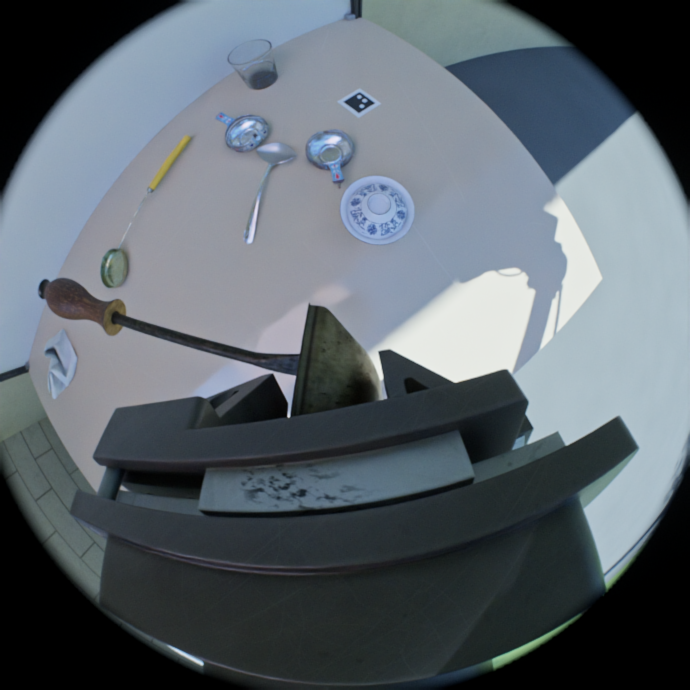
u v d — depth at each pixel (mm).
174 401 53
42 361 493
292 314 451
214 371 468
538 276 427
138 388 481
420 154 408
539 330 440
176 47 225
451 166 408
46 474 791
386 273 438
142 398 484
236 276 445
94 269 451
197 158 417
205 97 395
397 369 86
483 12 484
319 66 383
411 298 442
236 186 424
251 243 437
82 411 502
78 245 444
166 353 468
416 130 401
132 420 50
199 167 420
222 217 432
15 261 272
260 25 283
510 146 394
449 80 377
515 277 430
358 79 387
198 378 471
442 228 425
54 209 310
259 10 236
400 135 404
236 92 394
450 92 383
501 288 433
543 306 434
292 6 259
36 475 704
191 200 429
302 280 443
